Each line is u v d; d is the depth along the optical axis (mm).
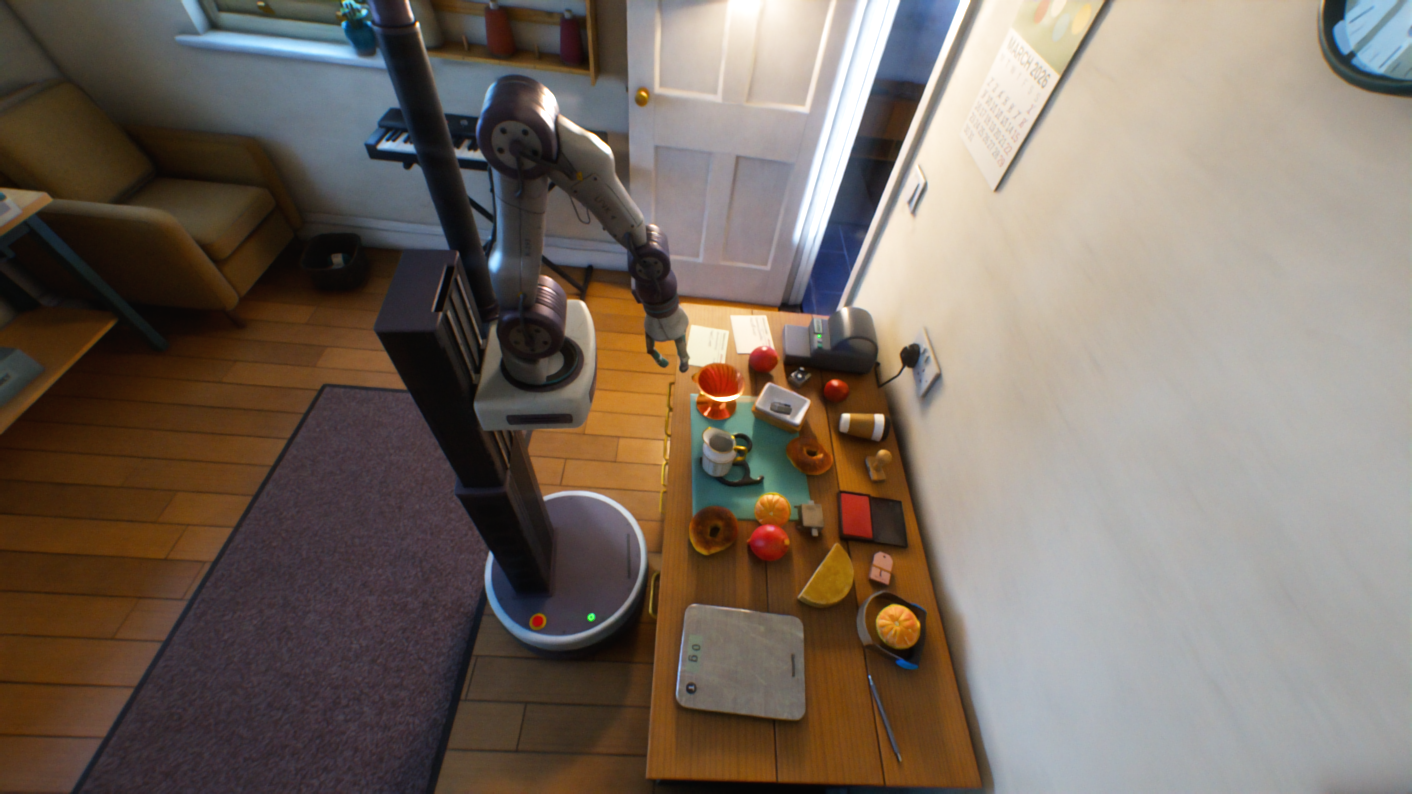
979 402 961
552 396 868
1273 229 503
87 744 1447
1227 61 559
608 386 2411
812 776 818
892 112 3715
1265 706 480
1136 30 679
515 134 564
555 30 2031
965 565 965
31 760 1415
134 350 2267
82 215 1897
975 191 1028
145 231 1932
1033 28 878
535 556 1370
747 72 1959
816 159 2205
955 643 978
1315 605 449
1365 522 422
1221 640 521
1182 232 595
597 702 1633
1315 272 468
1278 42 512
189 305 2223
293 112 2299
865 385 1342
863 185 3784
